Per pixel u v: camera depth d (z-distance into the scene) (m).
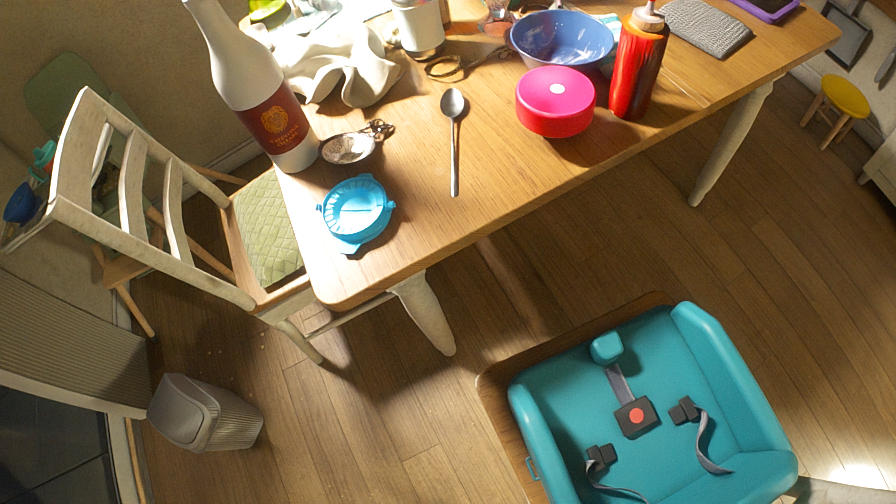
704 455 0.474
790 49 0.525
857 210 1.091
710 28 0.547
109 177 0.989
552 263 1.232
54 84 0.818
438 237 0.457
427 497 0.973
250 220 0.881
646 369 0.552
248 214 0.892
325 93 0.589
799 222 1.127
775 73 0.513
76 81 0.849
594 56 0.531
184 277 0.635
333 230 0.462
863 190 1.120
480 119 0.533
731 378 0.452
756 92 0.764
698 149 1.339
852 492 0.266
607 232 1.248
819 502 0.303
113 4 0.912
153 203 1.591
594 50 0.531
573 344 0.673
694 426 0.497
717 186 1.253
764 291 1.053
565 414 0.545
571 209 1.310
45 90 0.815
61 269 1.121
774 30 0.554
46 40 0.843
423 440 1.049
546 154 0.487
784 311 1.009
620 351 0.527
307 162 0.537
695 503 0.375
